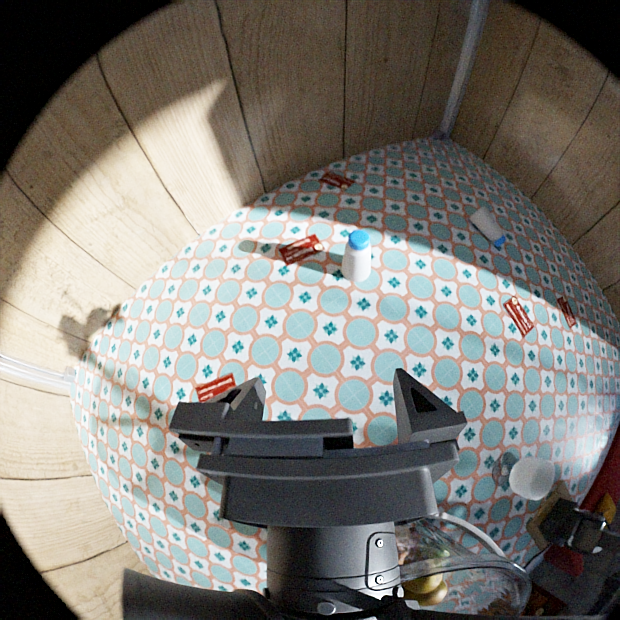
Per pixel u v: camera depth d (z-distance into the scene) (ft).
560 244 1.784
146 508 1.075
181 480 1.177
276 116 1.172
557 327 1.499
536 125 1.133
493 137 1.728
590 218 1.336
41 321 0.755
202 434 0.285
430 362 1.417
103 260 1.086
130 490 1.101
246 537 1.093
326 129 1.526
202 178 1.273
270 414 1.326
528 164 1.627
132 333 1.454
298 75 0.899
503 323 1.496
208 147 1.083
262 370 1.396
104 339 1.437
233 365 1.402
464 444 1.276
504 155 1.810
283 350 1.431
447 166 2.009
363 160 1.971
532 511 1.094
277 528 0.224
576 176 1.174
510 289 1.577
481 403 1.344
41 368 0.883
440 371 1.402
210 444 0.310
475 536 0.685
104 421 1.240
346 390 1.370
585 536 0.520
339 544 0.196
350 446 0.313
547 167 1.435
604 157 0.672
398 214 1.744
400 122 1.808
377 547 0.205
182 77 0.473
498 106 1.305
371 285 1.554
